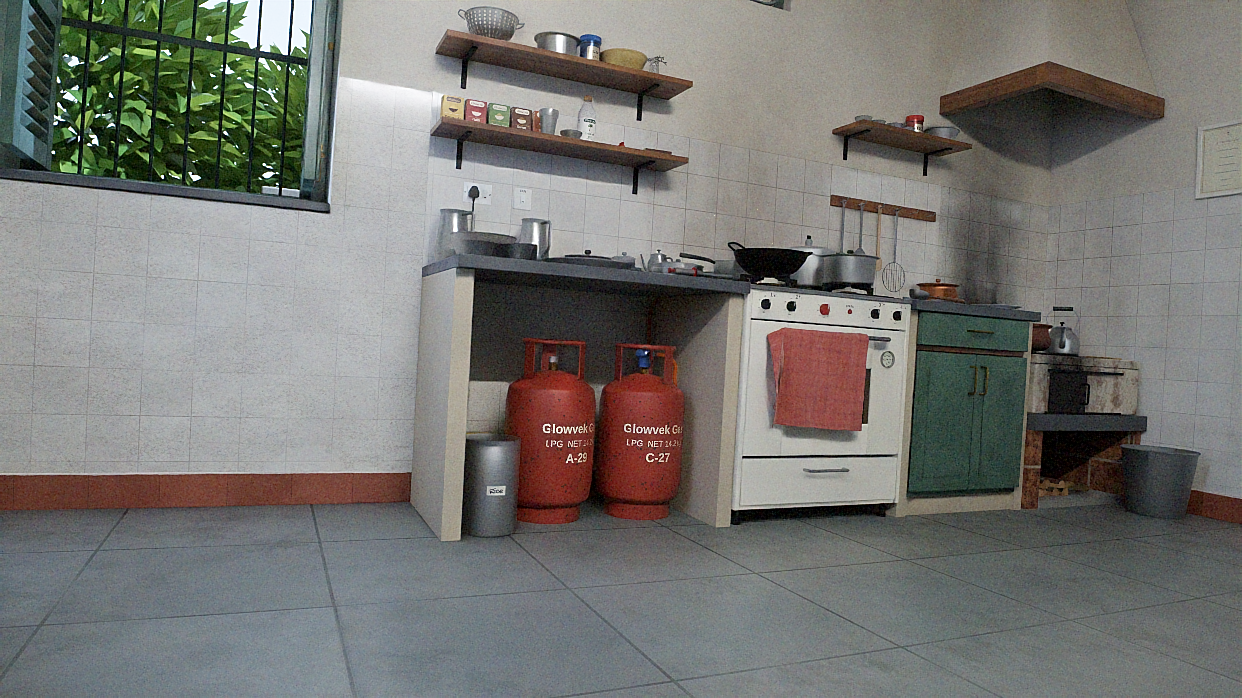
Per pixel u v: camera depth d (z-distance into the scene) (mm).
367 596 1809
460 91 2878
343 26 2702
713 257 3336
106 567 1880
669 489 2788
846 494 2938
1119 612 1983
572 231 3071
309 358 2697
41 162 2509
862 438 2961
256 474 2628
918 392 3058
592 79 3019
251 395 2625
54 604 1614
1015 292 4110
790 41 3469
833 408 2828
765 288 2750
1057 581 2251
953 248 3914
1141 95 3554
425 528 2475
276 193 6698
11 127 2212
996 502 3324
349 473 2752
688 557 2316
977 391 3191
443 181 2859
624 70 2915
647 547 2405
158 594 1723
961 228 3933
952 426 3134
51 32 2553
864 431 2963
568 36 2848
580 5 3058
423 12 2813
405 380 2833
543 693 1366
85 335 2419
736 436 2749
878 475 3000
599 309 3136
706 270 3291
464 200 2889
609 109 3124
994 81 3544
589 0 3073
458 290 2329
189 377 2545
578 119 3006
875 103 3679
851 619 1842
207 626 1563
